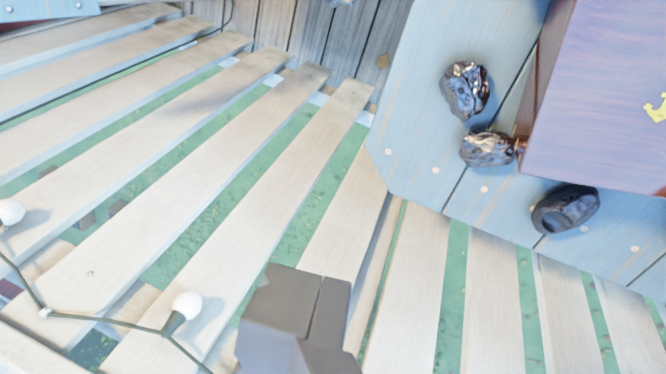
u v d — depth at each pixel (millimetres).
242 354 53
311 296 57
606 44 290
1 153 604
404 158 525
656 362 627
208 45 1101
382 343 528
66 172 611
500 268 706
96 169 633
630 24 278
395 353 522
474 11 399
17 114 660
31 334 420
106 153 667
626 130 318
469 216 541
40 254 516
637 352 634
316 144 858
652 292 509
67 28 969
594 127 326
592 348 616
